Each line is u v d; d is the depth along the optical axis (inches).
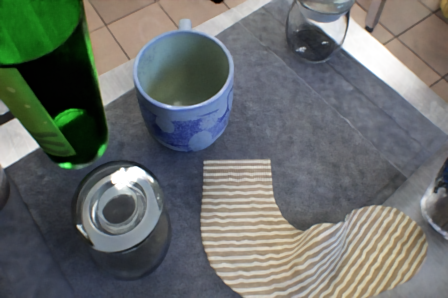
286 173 15.81
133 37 69.28
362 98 17.65
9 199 15.05
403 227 14.85
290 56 18.81
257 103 17.48
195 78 16.58
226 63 14.63
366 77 18.25
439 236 14.81
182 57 15.84
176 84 16.66
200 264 14.00
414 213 15.25
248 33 19.57
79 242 14.32
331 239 13.33
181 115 13.18
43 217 14.77
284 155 16.21
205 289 13.59
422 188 15.77
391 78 18.53
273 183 15.59
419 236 14.69
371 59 19.09
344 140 16.60
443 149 16.67
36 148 16.19
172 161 16.00
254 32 19.61
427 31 71.00
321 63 18.62
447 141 16.87
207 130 14.14
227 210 14.91
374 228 14.77
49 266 13.89
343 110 17.31
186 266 13.96
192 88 16.83
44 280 13.65
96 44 68.34
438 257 14.42
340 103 17.50
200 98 16.87
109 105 17.32
